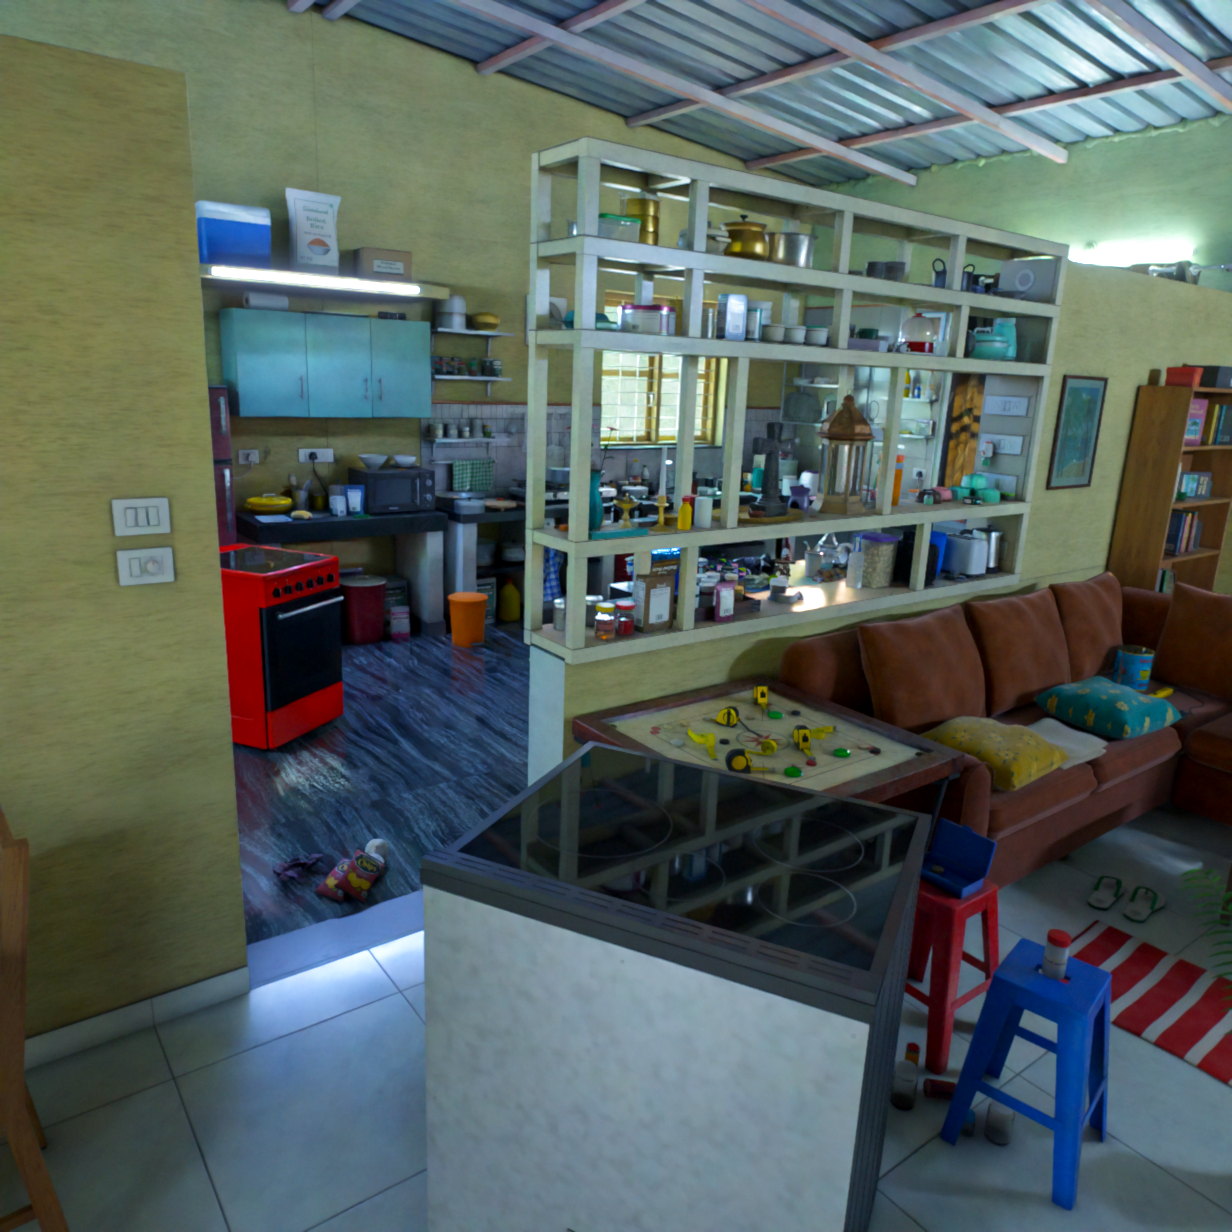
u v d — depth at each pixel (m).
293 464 5.867
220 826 2.463
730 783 1.938
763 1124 1.376
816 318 8.169
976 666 3.669
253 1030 2.464
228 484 4.956
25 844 1.578
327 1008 2.560
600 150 2.648
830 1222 1.362
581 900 1.449
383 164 5.786
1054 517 4.719
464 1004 1.584
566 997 1.485
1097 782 3.417
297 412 5.498
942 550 4.365
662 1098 1.446
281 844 3.419
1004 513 4.355
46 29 4.651
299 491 5.812
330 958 2.776
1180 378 4.867
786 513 3.627
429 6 5.215
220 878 2.495
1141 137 5.909
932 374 7.230
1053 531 4.745
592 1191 1.550
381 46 5.623
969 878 2.483
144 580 2.208
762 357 3.205
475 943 1.543
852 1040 1.284
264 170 5.390
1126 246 6.057
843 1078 1.303
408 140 5.845
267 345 5.313
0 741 2.110
